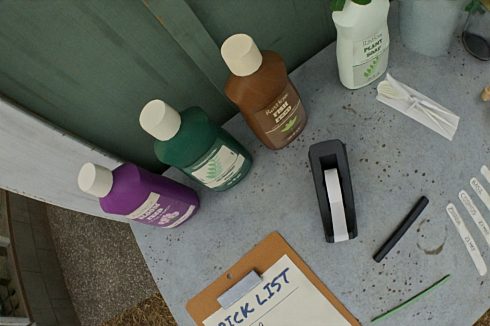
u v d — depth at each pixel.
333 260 0.426
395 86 0.463
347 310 0.386
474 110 0.404
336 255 0.427
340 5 0.333
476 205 0.359
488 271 0.312
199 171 0.423
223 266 0.484
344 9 0.350
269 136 0.456
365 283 0.394
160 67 0.428
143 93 0.448
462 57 0.439
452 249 0.355
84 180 0.339
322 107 0.517
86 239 1.720
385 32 0.388
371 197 0.436
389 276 0.384
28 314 1.180
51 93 0.341
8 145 0.319
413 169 0.423
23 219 1.672
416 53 0.481
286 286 0.433
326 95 0.522
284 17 0.479
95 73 0.366
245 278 0.452
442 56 0.457
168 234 0.542
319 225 0.453
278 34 0.506
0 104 0.270
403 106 0.460
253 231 0.488
